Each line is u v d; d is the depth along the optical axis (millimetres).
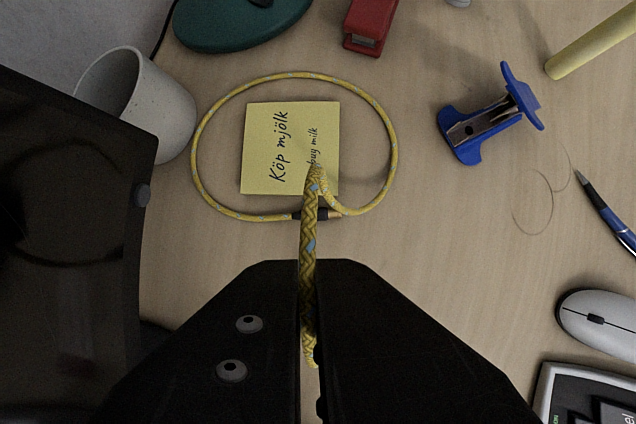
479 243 232
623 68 227
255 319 62
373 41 223
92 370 88
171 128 217
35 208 62
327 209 235
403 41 246
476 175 235
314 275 87
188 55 261
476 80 239
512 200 231
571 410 200
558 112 230
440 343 54
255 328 60
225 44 240
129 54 173
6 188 55
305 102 239
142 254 253
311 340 92
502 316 226
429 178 238
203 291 246
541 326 221
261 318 65
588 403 199
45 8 185
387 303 70
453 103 240
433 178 238
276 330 61
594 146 225
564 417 200
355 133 244
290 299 72
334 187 233
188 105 235
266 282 80
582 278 219
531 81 234
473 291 230
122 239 113
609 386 199
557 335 218
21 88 55
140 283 252
